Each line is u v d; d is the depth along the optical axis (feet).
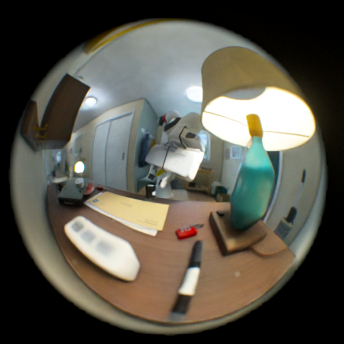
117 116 4.916
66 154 7.776
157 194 2.432
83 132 5.800
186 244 0.369
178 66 1.256
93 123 5.400
